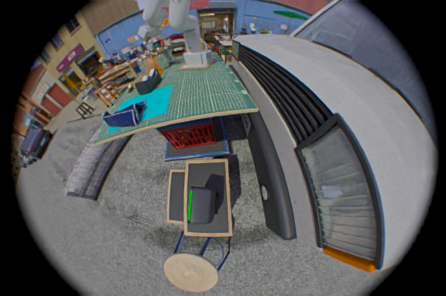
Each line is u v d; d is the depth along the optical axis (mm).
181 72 424
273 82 349
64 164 1021
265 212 475
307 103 221
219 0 1853
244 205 860
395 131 64
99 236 579
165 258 599
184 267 313
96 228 622
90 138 757
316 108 203
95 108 1893
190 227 432
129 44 3055
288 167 353
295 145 305
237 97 297
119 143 1077
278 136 401
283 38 440
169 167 1033
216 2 1912
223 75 379
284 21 2770
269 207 426
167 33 3279
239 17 2874
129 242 630
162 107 286
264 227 757
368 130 100
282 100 329
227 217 458
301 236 245
